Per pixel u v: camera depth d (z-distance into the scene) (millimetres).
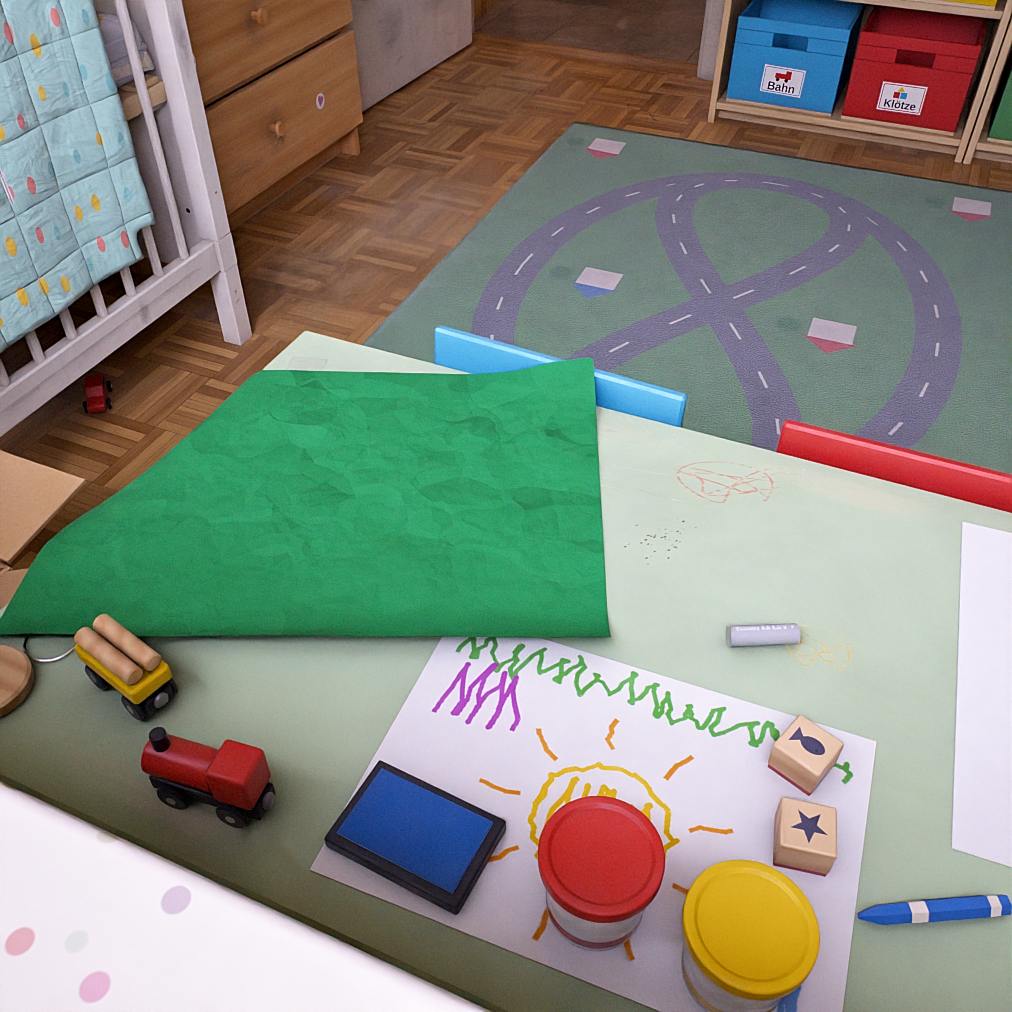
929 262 2084
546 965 509
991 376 1759
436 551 735
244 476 800
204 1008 157
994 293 1979
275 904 534
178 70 1491
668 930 523
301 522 759
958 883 544
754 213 2254
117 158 1399
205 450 823
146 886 172
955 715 628
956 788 588
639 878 484
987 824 570
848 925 525
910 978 506
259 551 735
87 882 172
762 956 456
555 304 1947
